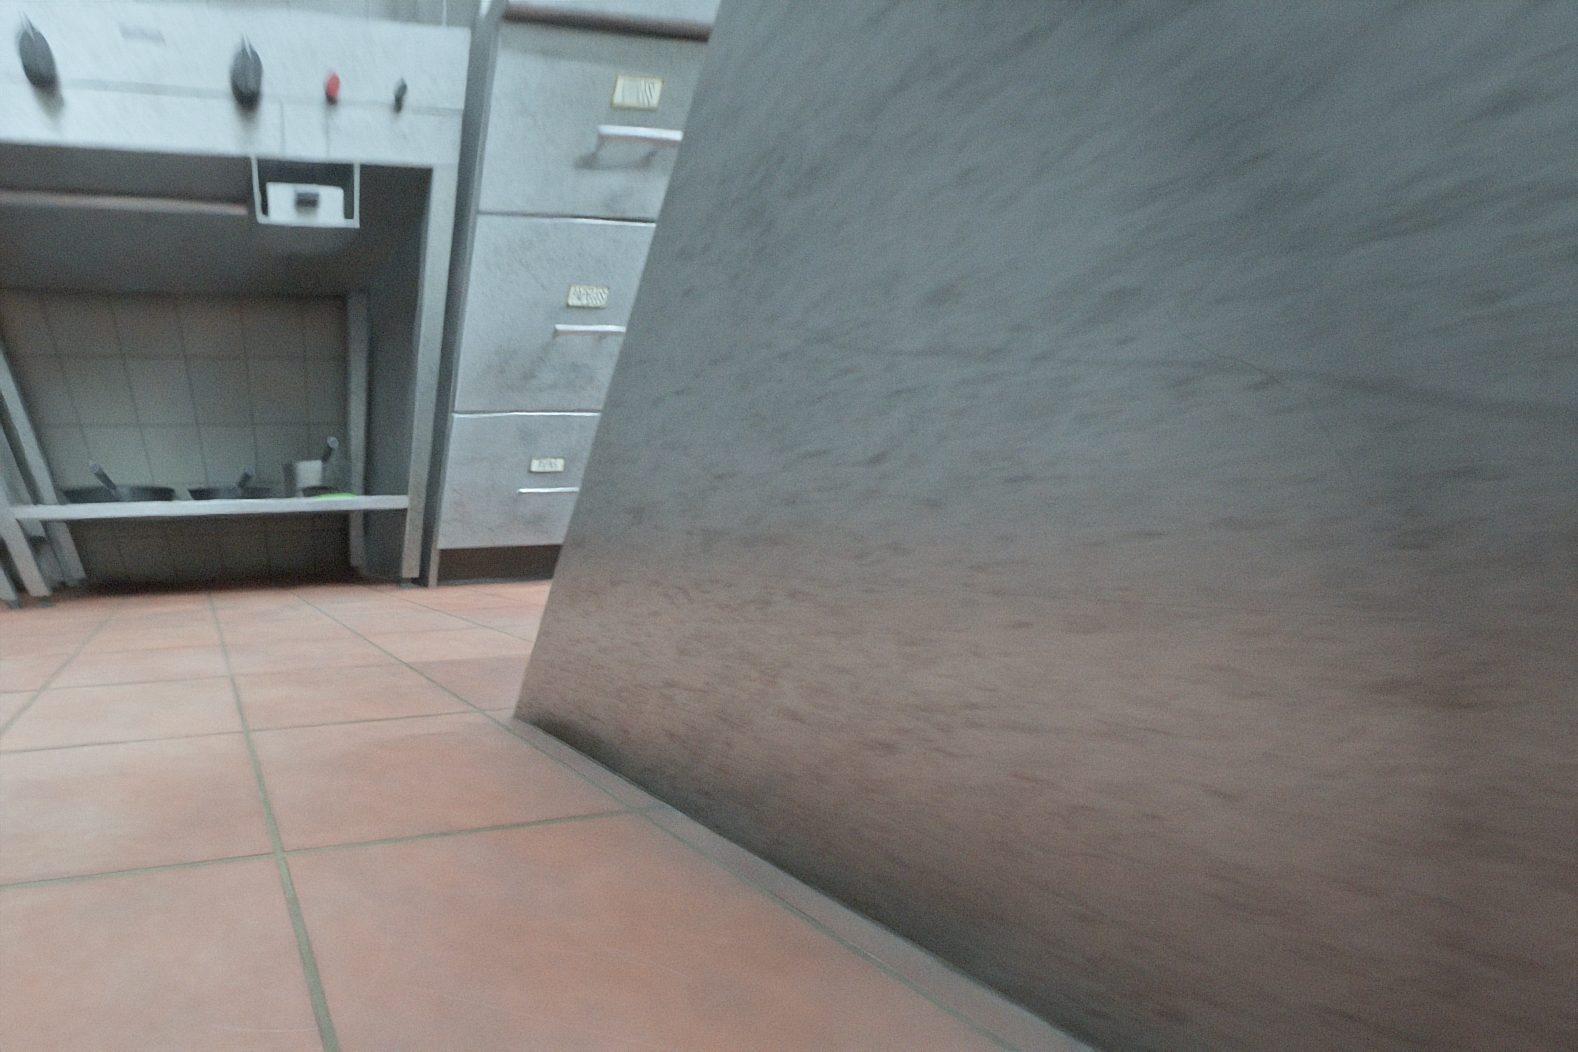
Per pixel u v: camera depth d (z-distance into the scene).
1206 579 0.115
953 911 0.170
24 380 1.204
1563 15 0.078
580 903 0.210
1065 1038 0.150
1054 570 0.136
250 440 1.363
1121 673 0.129
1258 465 0.107
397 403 1.179
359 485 1.446
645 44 0.693
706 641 0.236
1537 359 0.084
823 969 0.176
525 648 0.623
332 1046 0.157
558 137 0.739
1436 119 0.087
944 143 0.139
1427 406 0.092
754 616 0.213
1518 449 0.086
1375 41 0.090
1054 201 0.124
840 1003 0.164
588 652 0.313
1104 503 0.126
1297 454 0.103
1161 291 0.114
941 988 0.168
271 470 1.421
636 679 0.281
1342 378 0.098
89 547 1.481
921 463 0.156
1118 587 0.127
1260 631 0.111
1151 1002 0.135
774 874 0.223
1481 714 0.093
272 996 0.173
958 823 0.164
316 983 0.178
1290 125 0.098
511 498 1.087
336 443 1.063
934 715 0.165
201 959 0.189
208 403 1.292
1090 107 0.117
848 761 0.191
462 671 0.537
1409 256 0.091
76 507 0.993
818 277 0.171
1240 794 0.117
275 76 0.681
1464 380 0.089
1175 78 0.108
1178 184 0.109
